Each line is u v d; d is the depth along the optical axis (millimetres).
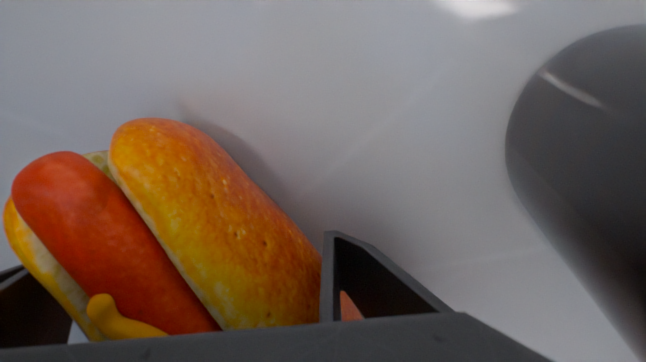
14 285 102
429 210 135
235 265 98
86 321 102
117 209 93
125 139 93
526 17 115
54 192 87
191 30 121
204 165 100
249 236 103
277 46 121
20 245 97
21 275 105
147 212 92
